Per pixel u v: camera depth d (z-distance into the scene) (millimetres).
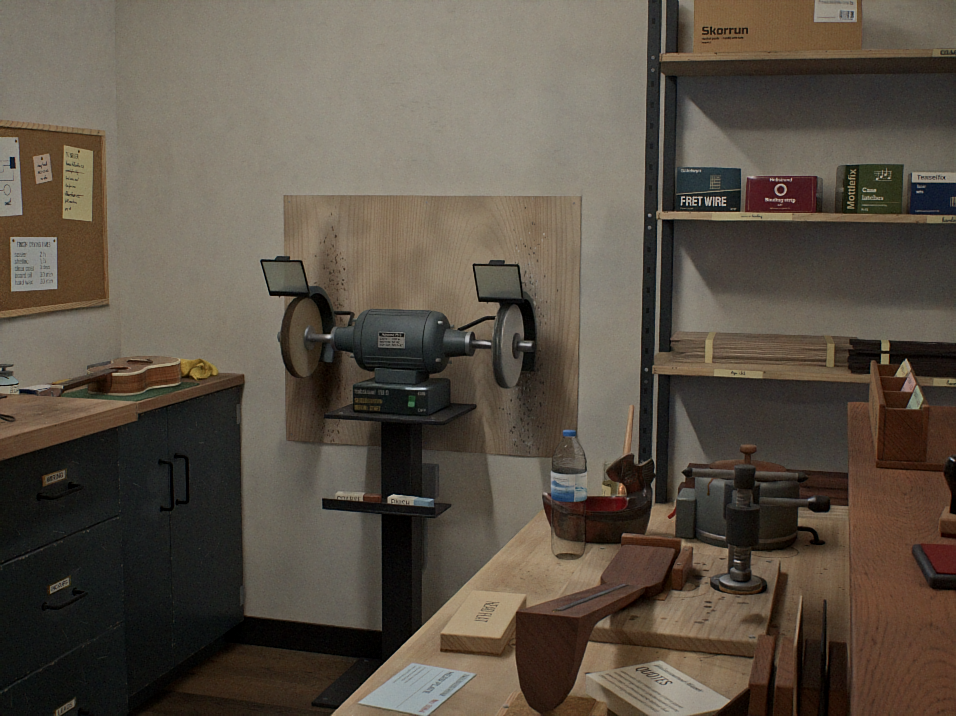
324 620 3808
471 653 1346
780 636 1408
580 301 3469
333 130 3619
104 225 3756
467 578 3658
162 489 3352
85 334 3712
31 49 3397
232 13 3668
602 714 1095
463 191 3529
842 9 2891
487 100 3479
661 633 1366
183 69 3734
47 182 3479
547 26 3408
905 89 3163
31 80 3405
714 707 1152
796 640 1135
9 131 3306
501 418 3567
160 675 3375
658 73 2984
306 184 3662
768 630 1401
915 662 800
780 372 2983
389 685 1253
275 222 3704
